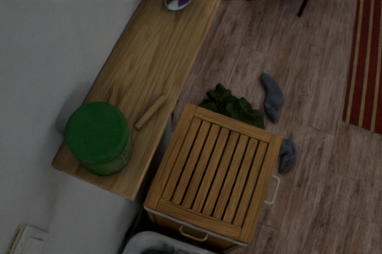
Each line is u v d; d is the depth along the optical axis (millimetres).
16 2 353
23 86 428
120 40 682
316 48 2234
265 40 2239
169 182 1249
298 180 1900
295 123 2026
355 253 1755
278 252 1753
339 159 1952
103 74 652
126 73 654
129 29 692
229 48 2203
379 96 2114
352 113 2060
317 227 1805
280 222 1812
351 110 2067
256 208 1219
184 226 1377
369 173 1925
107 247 1271
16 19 365
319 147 1976
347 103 2084
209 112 1350
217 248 1686
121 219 1352
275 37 2252
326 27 2307
